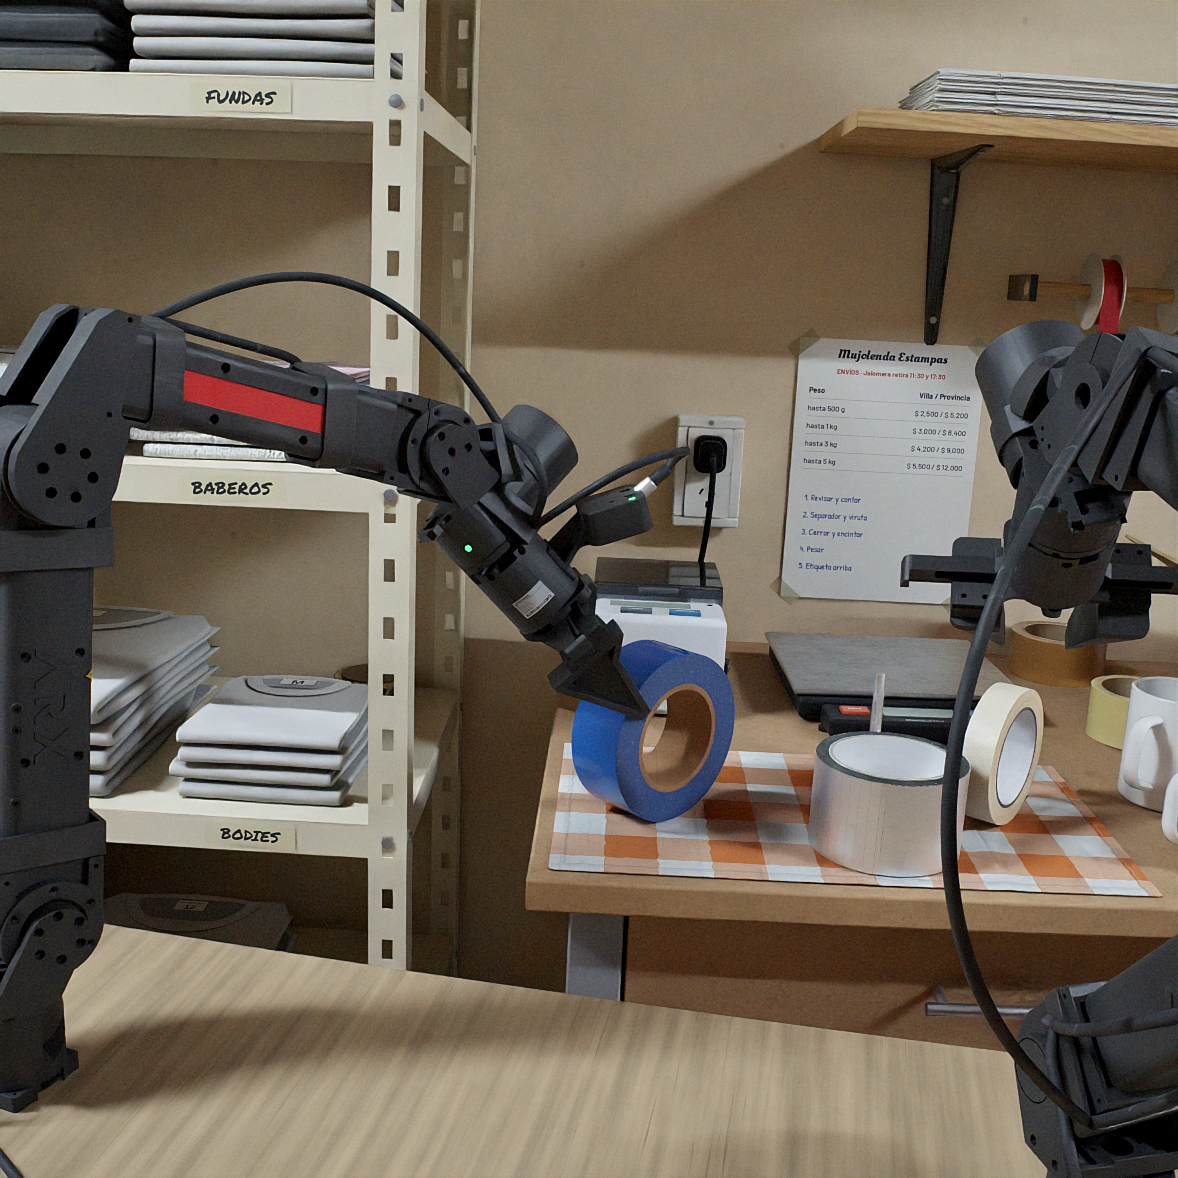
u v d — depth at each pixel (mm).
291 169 1411
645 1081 789
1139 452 588
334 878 1604
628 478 1482
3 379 711
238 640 1536
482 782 1570
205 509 1500
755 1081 793
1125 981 588
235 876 1607
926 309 1427
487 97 1390
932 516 1481
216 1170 688
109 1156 693
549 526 1497
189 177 1416
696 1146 729
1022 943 929
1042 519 662
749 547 1497
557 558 915
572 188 1410
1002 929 892
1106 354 594
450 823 1559
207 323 1452
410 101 994
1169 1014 493
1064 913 888
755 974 939
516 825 1582
